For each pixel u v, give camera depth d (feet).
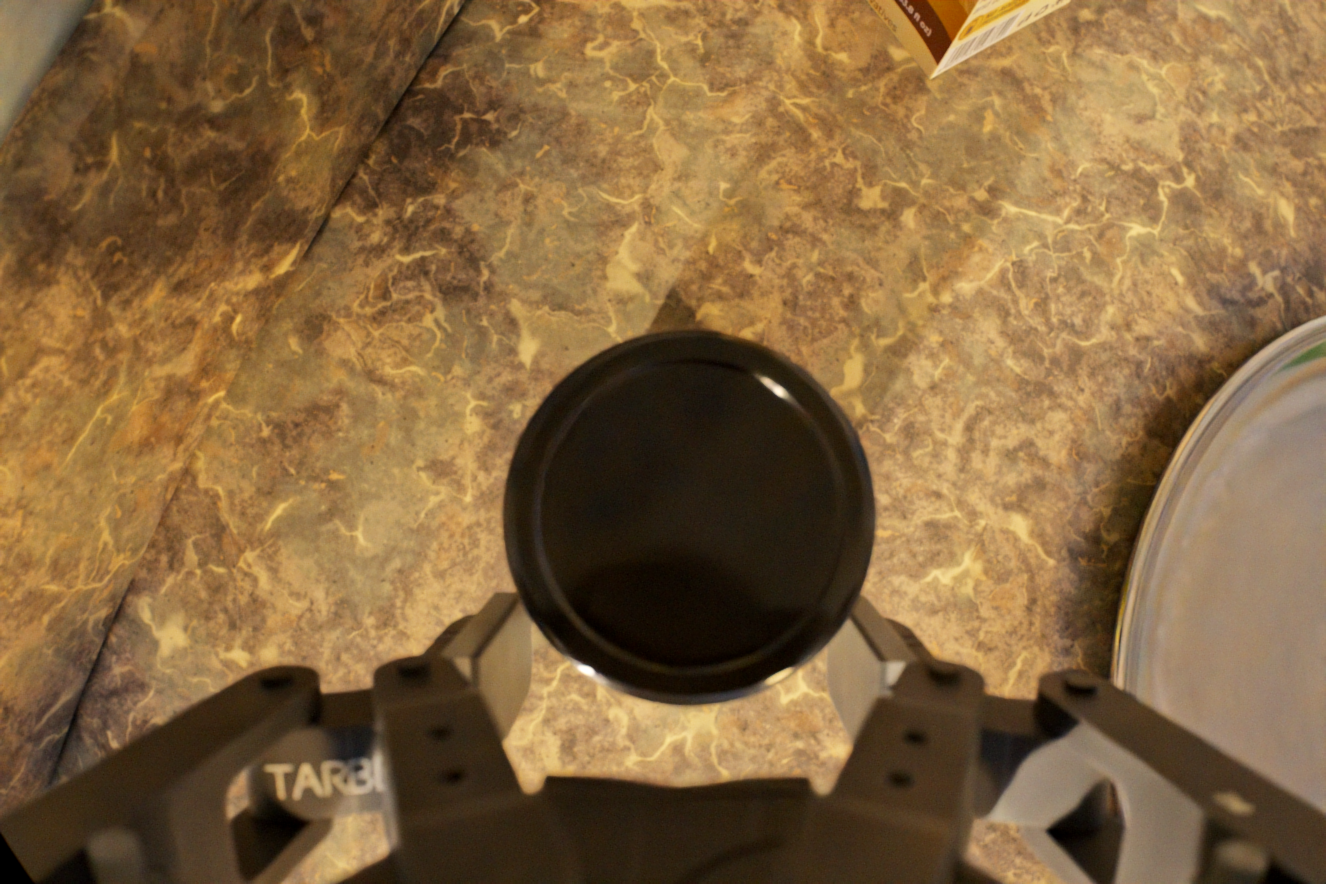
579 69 0.746
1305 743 0.671
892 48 0.763
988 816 0.301
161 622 0.654
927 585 0.685
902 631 0.425
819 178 0.739
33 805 0.184
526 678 0.455
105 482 0.559
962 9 0.650
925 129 0.751
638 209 0.727
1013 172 0.748
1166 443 0.713
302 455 0.681
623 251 0.720
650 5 0.760
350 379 0.693
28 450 0.463
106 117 0.410
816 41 0.761
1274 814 0.194
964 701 0.295
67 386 0.478
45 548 0.515
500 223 0.720
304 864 0.628
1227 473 0.708
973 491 0.699
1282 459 0.713
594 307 0.712
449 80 0.740
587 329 0.708
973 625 0.682
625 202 0.728
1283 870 0.166
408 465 0.684
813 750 0.661
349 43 0.604
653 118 0.741
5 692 0.512
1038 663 0.678
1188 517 0.697
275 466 0.679
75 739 0.632
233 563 0.665
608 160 0.733
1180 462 0.660
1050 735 0.292
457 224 0.718
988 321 0.724
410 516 0.677
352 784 0.298
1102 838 0.283
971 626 0.681
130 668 0.646
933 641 0.678
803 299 0.720
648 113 0.742
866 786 0.206
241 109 0.523
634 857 0.200
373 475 0.681
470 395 0.695
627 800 0.230
